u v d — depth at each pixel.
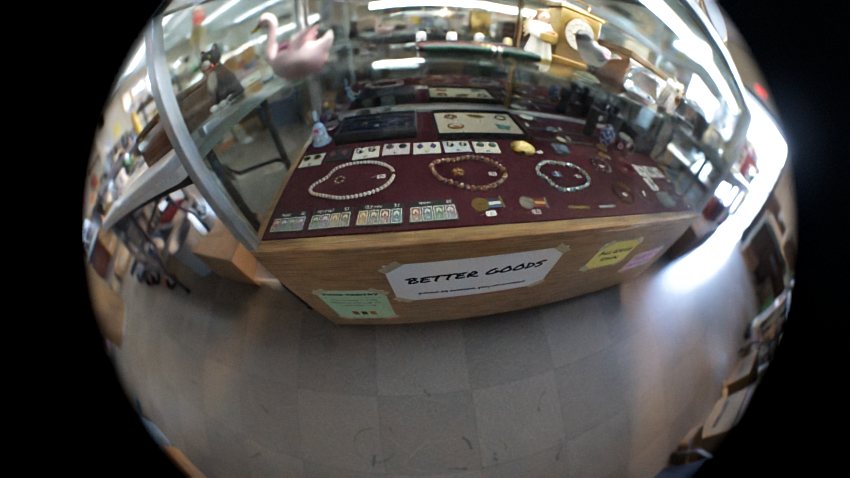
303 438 0.414
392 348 0.675
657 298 0.742
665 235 0.441
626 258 0.502
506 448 0.446
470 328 0.728
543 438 0.453
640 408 0.426
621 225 0.349
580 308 0.758
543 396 0.557
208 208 1.069
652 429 0.327
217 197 0.199
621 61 0.213
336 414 0.503
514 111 0.617
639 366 0.554
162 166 0.121
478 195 0.375
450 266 0.377
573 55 0.237
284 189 0.383
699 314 0.618
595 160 0.484
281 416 0.448
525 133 0.512
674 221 0.383
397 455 0.432
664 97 0.197
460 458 0.431
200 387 0.378
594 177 0.434
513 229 0.336
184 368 0.391
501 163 0.438
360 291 0.428
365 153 0.448
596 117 0.520
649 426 0.346
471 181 0.398
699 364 0.426
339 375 0.595
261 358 0.575
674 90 0.171
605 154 0.501
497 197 0.374
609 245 0.406
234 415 0.374
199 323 0.579
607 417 0.451
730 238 0.998
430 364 0.646
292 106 1.701
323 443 0.420
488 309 0.621
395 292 0.444
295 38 0.126
